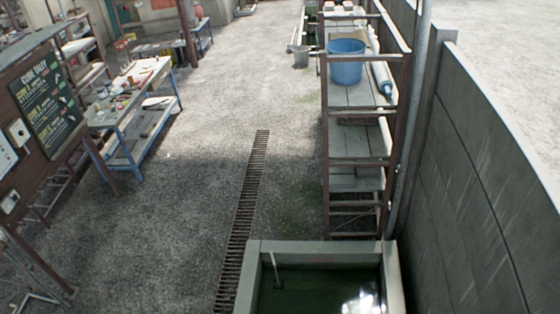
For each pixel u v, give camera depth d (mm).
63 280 2456
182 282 2626
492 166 1062
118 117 3147
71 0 6379
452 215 1460
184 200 3360
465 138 1309
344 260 2317
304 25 7412
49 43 2301
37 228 3201
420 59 1496
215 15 7566
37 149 2241
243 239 2927
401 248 2533
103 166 3172
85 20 6990
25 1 5053
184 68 5955
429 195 1837
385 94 1987
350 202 2439
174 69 5983
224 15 7553
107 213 3307
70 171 3582
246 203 3452
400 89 1770
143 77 3796
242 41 6690
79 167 3747
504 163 972
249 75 5398
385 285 2056
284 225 2998
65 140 2579
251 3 8660
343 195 3202
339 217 3002
